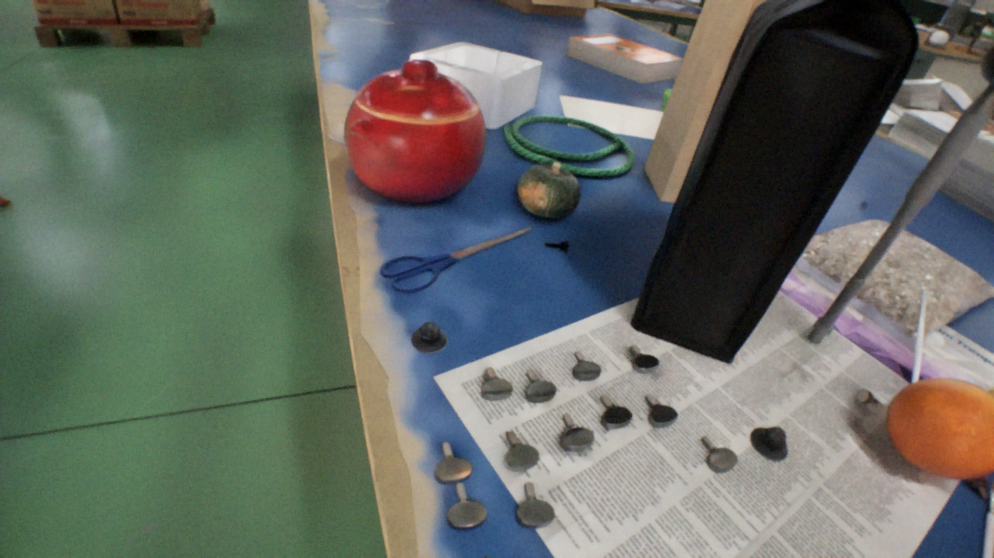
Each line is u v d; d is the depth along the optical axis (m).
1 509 0.869
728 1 0.506
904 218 0.353
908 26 0.249
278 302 1.450
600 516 0.286
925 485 0.329
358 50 1.036
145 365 1.196
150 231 1.635
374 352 0.367
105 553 0.845
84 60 2.975
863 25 0.260
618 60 1.139
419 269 0.447
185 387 1.164
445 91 0.486
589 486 0.302
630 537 0.278
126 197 1.781
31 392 1.080
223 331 1.327
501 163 0.658
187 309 1.372
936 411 0.306
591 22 1.767
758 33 0.307
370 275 0.438
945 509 0.314
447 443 0.308
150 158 2.042
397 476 0.292
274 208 1.849
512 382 0.362
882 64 0.259
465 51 0.859
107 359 1.191
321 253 1.666
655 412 0.348
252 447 1.069
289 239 1.705
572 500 0.293
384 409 0.330
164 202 1.787
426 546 0.260
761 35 0.290
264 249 1.642
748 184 0.322
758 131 0.303
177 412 1.110
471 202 0.564
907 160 0.982
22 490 0.904
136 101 2.523
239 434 1.089
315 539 0.933
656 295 0.409
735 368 0.403
